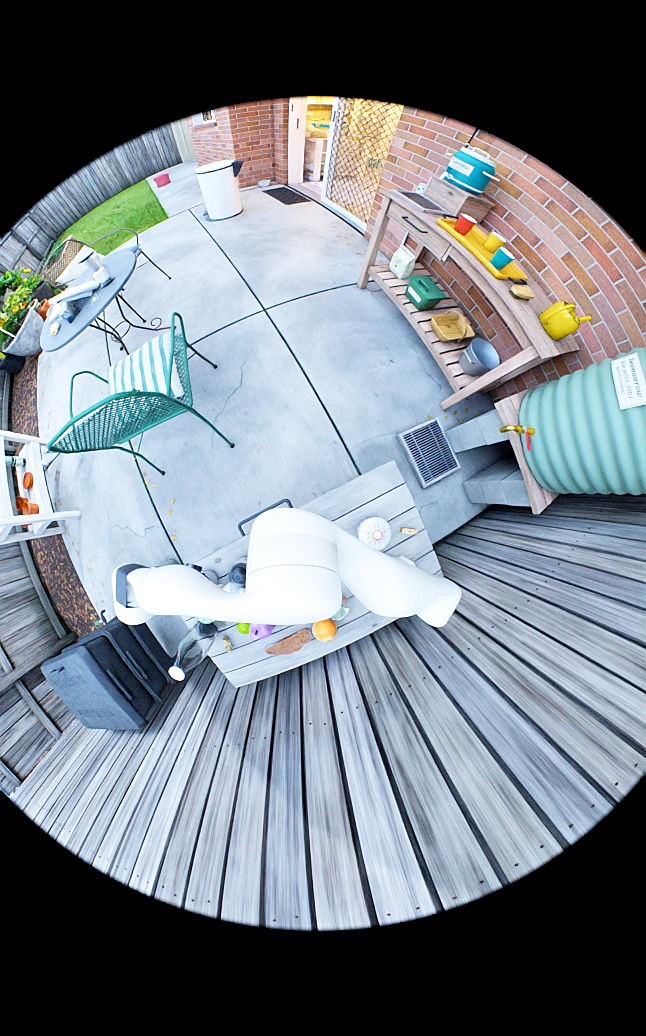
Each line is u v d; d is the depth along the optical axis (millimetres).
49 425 1120
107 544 1236
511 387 1114
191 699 910
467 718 383
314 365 1252
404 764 337
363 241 1180
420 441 1316
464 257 500
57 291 929
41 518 836
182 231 1036
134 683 685
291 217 1110
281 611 184
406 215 497
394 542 771
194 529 1272
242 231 1101
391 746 404
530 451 742
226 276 1151
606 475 423
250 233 1110
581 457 501
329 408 1276
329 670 819
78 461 1177
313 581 189
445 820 153
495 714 336
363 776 344
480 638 592
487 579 828
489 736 293
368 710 571
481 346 949
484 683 438
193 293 1146
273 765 450
